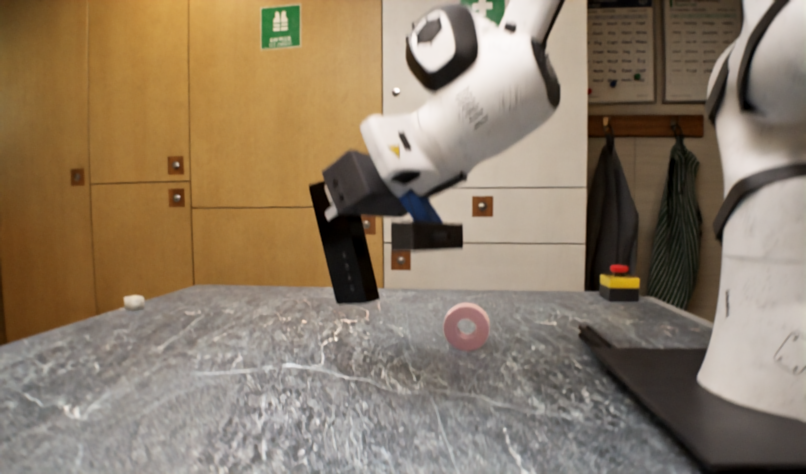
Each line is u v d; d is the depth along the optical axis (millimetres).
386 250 1535
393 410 479
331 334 774
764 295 403
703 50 1781
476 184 1469
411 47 466
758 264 407
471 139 436
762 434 351
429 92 460
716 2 1756
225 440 414
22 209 1779
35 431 418
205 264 1652
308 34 1525
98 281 1738
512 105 410
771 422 371
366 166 482
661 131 1832
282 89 1554
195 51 1599
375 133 431
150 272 1694
